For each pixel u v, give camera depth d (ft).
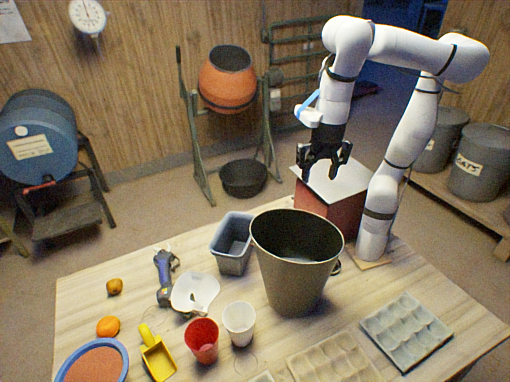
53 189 9.346
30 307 6.608
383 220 3.269
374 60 2.082
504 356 5.355
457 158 7.298
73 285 3.671
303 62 10.873
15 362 5.708
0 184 8.638
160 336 2.939
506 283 6.475
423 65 2.150
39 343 5.963
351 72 1.992
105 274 3.778
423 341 2.926
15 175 6.474
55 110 7.026
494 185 6.984
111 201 9.427
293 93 11.377
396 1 40.899
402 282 3.469
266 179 9.928
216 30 9.018
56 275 7.258
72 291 3.604
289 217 3.162
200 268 3.782
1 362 5.726
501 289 6.369
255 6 9.146
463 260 6.993
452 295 3.308
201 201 9.204
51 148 6.503
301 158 2.371
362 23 1.814
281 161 10.737
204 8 8.570
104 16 6.527
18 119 6.088
